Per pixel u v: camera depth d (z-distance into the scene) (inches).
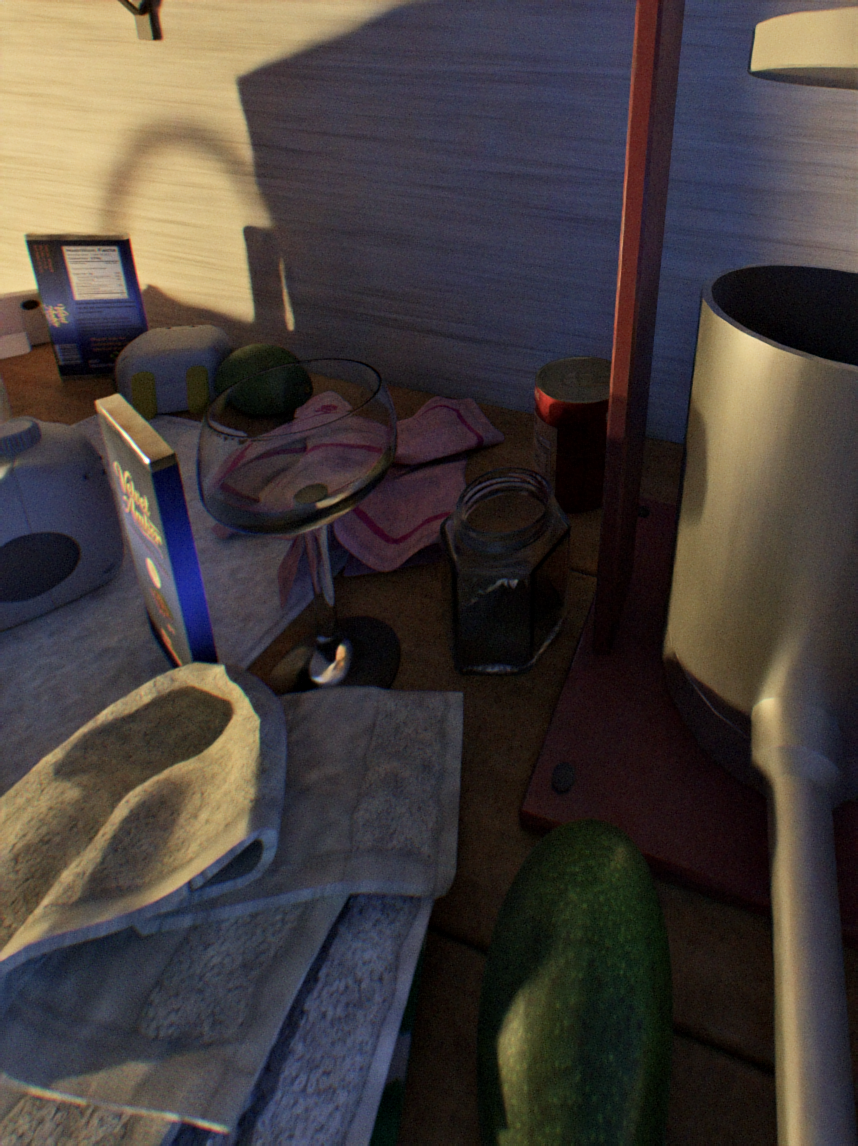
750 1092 7.27
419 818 8.56
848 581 8.47
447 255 22.37
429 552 15.27
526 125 20.11
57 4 23.35
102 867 6.96
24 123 25.59
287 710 10.36
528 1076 6.00
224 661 11.98
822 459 8.04
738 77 18.03
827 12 7.16
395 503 16.58
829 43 7.19
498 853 9.36
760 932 8.71
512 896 7.53
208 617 10.34
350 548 13.98
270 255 24.43
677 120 18.84
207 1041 6.03
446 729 10.35
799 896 7.20
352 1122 5.90
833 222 18.60
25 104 25.26
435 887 7.79
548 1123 5.75
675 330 20.99
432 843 8.31
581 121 19.61
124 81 23.65
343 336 24.75
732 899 8.90
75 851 7.59
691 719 10.95
